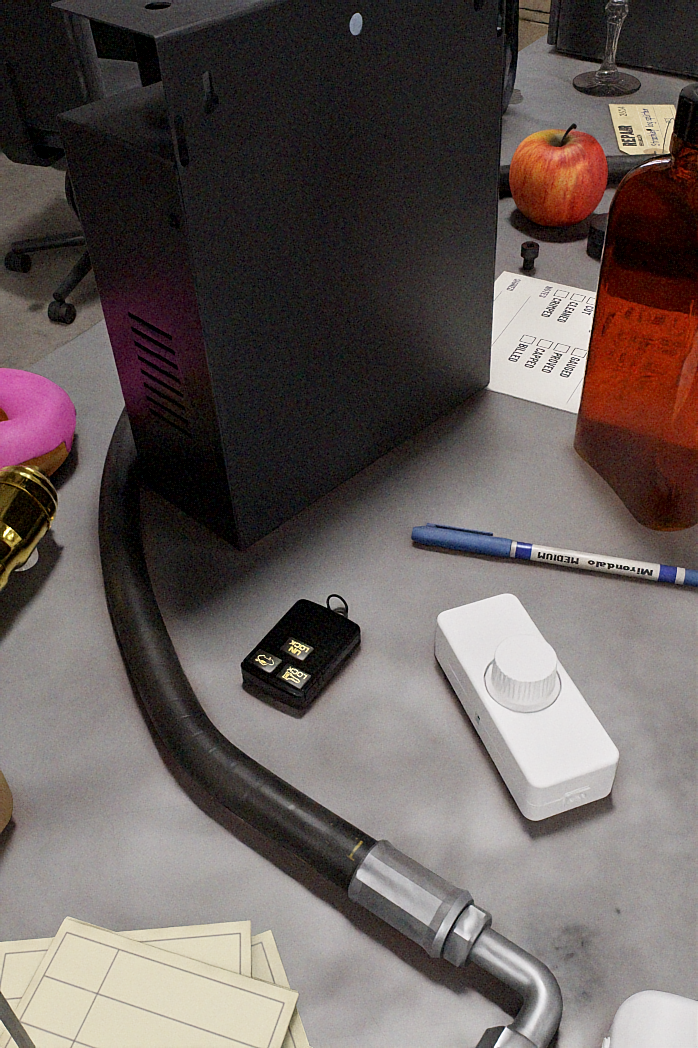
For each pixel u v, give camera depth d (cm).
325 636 47.6
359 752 44.5
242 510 51.9
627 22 100.6
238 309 45.4
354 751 44.5
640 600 50.5
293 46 41.1
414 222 51.5
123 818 42.5
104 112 44.0
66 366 67.0
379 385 55.5
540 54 107.0
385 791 43.0
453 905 36.5
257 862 40.8
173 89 38.0
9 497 50.1
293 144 43.4
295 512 55.2
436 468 58.4
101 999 34.6
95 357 67.7
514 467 58.2
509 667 42.4
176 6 39.2
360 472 58.3
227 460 49.4
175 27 37.2
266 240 44.8
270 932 36.8
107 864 41.0
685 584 50.8
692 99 42.1
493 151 53.5
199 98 39.0
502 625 46.1
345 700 46.6
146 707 45.0
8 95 210.3
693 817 41.8
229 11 38.4
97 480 58.4
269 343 47.8
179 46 37.4
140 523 55.7
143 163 41.0
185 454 52.0
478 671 44.2
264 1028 33.7
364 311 51.8
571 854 40.7
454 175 52.1
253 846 41.4
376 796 42.9
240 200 42.7
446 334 57.9
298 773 43.8
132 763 44.4
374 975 37.4
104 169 43.4
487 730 43.5
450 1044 35.6
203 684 47.5
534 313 69.9
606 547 53.3
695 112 42.1
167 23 37.6
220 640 49.4
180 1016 34.1
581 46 104.6
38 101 210.7
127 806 42.9
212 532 55.0
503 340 67.6
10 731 45.8
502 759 42.6
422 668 47.8
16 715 46.5
